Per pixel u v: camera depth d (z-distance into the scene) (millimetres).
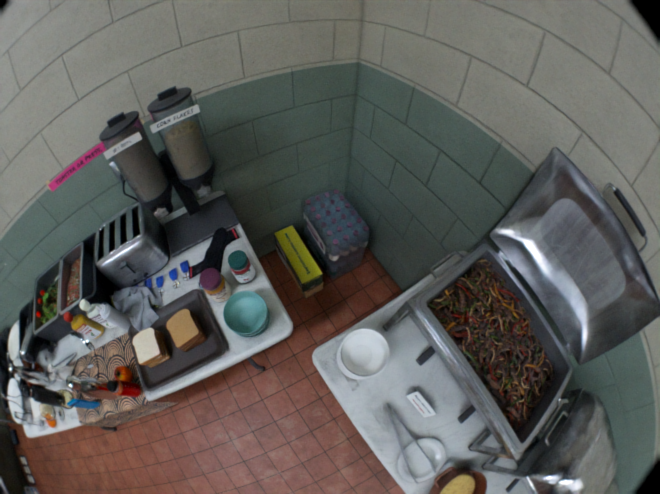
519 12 264
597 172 325
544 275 554
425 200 1067
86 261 764
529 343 518
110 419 569
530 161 529
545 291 537
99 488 632
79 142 538
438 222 1052
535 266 576
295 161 1267
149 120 684
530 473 271
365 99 1066
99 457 815
